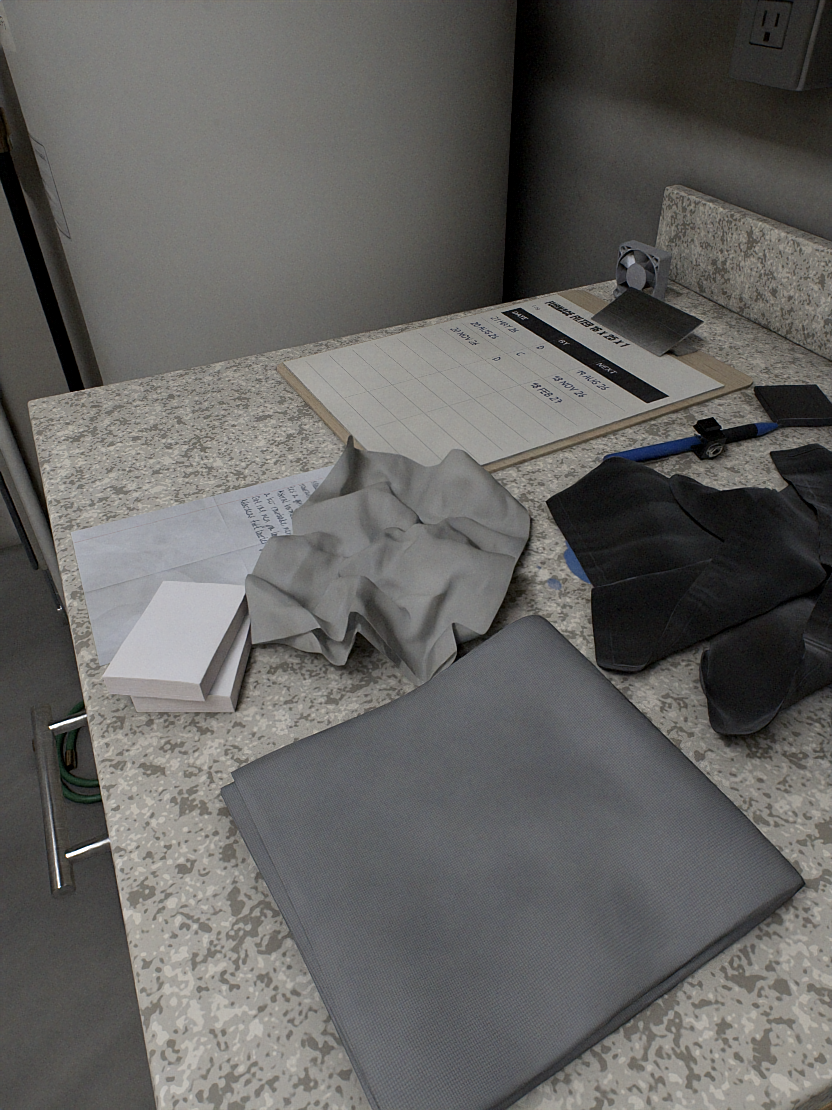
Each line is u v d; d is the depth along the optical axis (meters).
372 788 0.347
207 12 0.631
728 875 0.306
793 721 0.388
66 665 1.692
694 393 0.626
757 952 0.305
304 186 0.713
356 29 0.656
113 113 0.693
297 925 0.305
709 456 0.556
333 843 0.328
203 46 0.645
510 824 0.332
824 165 0.650
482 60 0.749
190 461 0.575
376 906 0.307
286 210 0.723
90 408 0.637
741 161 0.722
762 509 0.464
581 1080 0.274
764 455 0.566
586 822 0.327
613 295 0.790
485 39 0.743
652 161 0.821
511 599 0.457
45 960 1.229
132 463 0.575
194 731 0.390
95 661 0.427
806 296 0.674
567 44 0.891
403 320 0.824
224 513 0.526
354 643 0.433
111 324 0.853
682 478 0.514
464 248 0.835
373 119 0.701
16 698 1.626
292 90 0.667
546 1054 0.272
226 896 0.326
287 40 0.646
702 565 0.443
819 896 0.322
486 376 0.655
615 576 0.463
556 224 0.999
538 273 1.065
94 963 1.223
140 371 0.865
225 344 0.802
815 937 0.309
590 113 0.886
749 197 0.724
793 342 0.701
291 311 0.779
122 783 0.368
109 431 0.610
